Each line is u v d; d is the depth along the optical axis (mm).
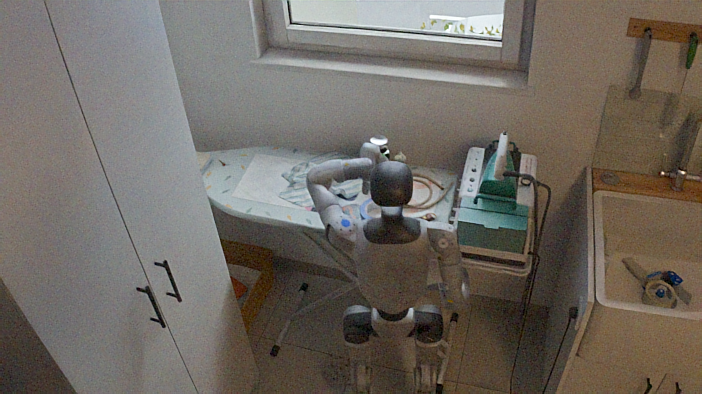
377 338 2547
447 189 2013
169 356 1650
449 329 2524
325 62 2177
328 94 2234
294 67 2183
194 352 1797
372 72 2089
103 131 1279
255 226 2831
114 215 1348
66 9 1119
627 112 1848
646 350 1594
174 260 1631
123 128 1348
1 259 1023
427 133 2185
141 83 1395
